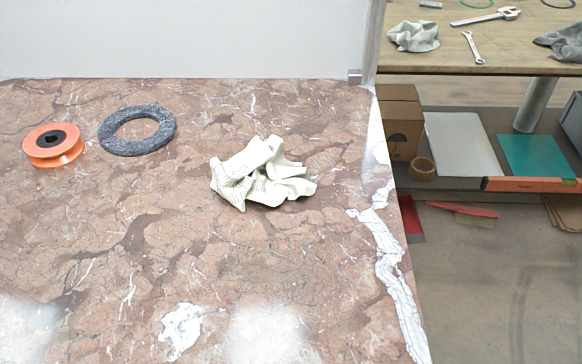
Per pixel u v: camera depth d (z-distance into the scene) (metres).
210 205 0.746
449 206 1.788
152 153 0.842
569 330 1.482
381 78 2.600
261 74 1.019
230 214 0.731
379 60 1.230
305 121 0.909
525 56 1.238
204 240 0.694
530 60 1.222
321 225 0.713
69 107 0.951
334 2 0.899
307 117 0.918
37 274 0.652
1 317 0.603
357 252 0.675
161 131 0.866
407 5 1.483
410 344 0.571
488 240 1.752
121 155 0.837
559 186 1.610
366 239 0.692
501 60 1.224
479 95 2.466
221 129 0.892
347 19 0.924
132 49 0.983
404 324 0.591
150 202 0.752
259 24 0.936
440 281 1.621
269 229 0.708
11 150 0.852
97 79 1.030
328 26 0.935
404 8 1.467
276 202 0.741
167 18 0.931
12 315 0.605
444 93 2.483
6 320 0.600
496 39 1.310
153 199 0.757
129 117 0.913
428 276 1.637
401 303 0.613
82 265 0.662
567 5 1.472
